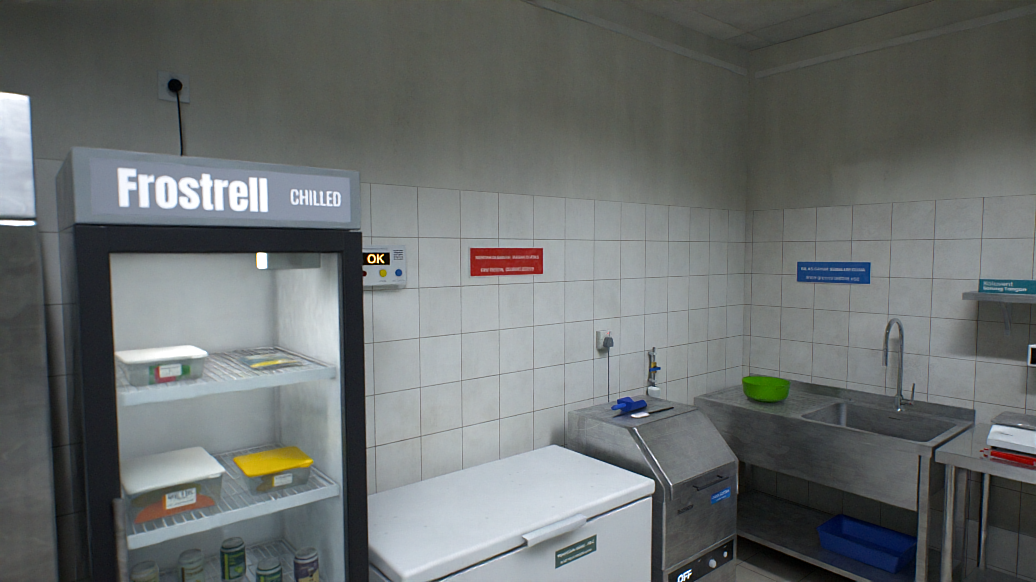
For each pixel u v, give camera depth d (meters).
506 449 2.759
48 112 1.670
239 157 1.985
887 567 2.937
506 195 2.687
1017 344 2.886
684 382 3.595
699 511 2.595
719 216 3.738
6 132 0.990
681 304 3.538
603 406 2.940
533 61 2.746
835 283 3.510
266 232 1.424
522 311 2.779
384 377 2.355
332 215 1.526
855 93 3.387
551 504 2.141
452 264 2.526
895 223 3.262
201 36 1.898
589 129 2.992
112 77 1.758
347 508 1.592
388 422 2.376
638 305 3.294
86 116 1.724
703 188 3.618
